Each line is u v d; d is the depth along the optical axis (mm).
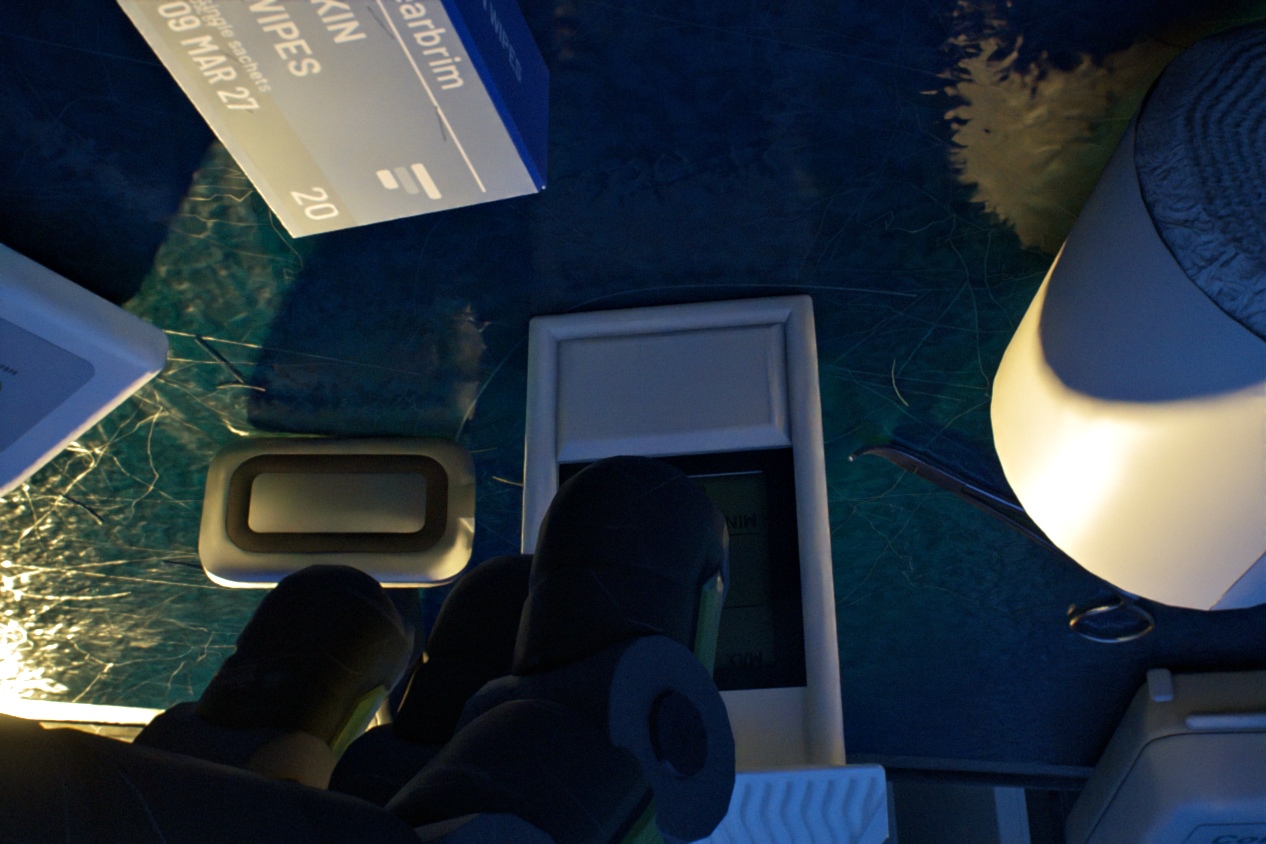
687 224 371
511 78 299
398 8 271
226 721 147
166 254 380
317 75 285
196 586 534
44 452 391
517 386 430
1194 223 283
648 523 107
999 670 599
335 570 156
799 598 358
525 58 310
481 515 492
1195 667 595
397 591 463
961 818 2158
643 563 106
